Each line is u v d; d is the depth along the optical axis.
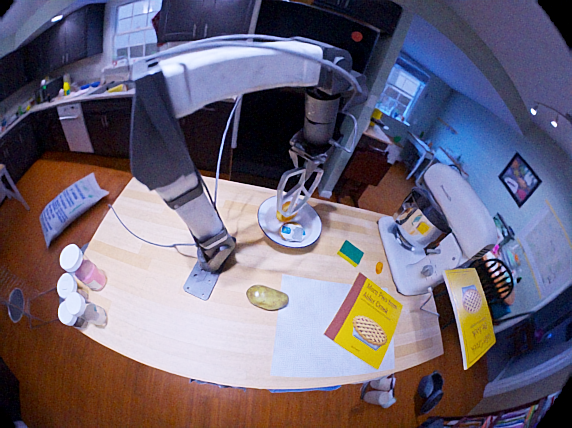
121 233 0.467
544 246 0.647
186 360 0.316
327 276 0.540
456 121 2.298
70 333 0.674
